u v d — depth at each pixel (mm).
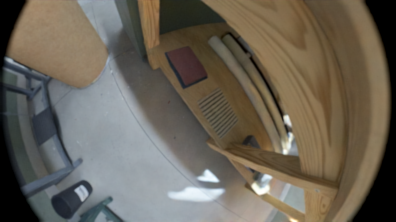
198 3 503
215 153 797
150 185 556
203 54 625
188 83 515
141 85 721
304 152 113
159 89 765
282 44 82
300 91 91
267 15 74
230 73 666
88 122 493
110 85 624
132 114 651
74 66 325
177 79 524
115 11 749
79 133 437
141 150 613
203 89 562
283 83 110
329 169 63
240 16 101
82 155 406
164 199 551
